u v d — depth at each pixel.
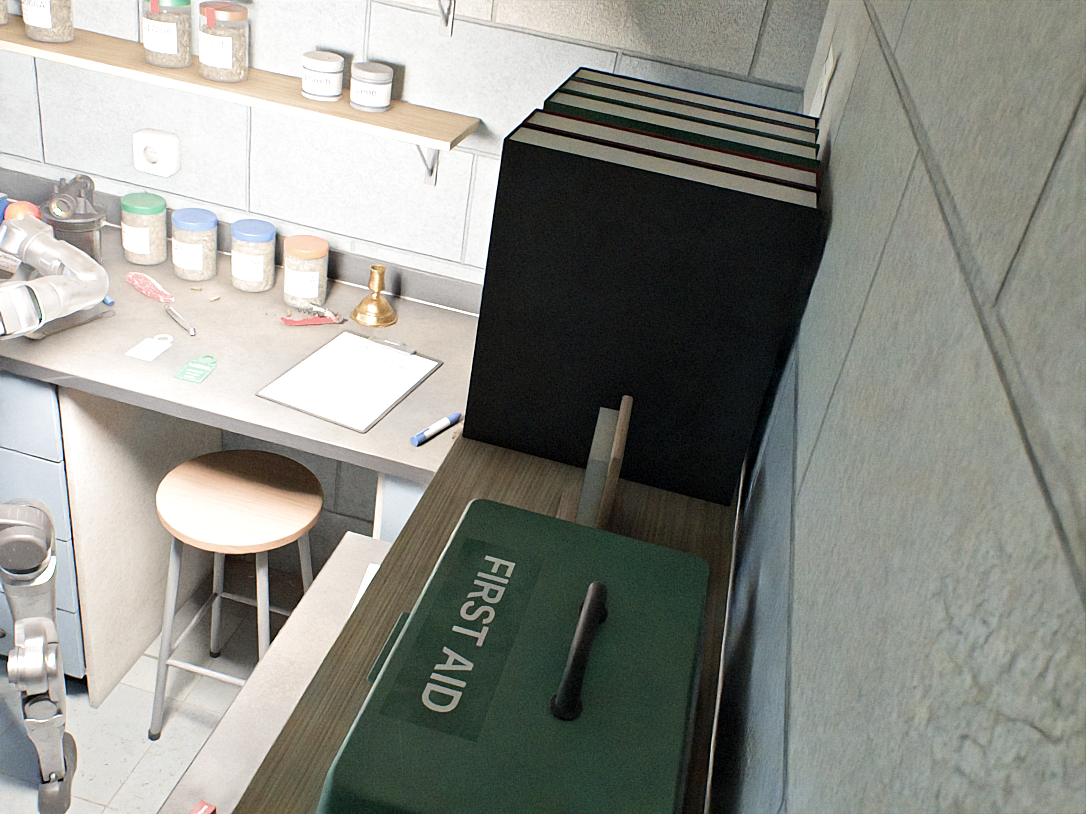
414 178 2.133
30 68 2.211
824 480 0.594
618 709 0.629
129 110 2.206
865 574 0.434
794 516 0.673
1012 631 0.260
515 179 0.920
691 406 0.990
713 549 0.970
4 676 2.318
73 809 2.064
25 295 1.542
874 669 0.381
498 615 0.683
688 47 1.889
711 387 0.975
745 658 0.728
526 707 0.619
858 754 0.373
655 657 0.673
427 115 1.995
